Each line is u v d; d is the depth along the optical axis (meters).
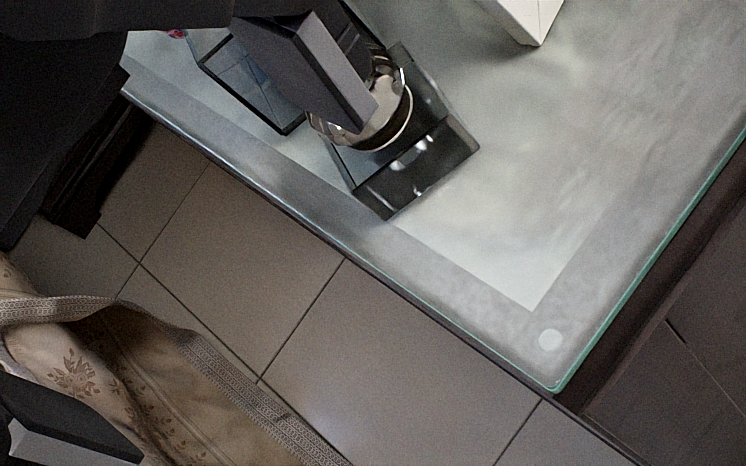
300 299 1.509
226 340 1.571
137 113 1.838
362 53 0.184
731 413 0.559
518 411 1.222
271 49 0.174
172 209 1.777
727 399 0.544
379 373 1.369
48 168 0.136
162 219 1.783
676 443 0.527
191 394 1.539
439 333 1.335
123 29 0.125
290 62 0.174
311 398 1.424
